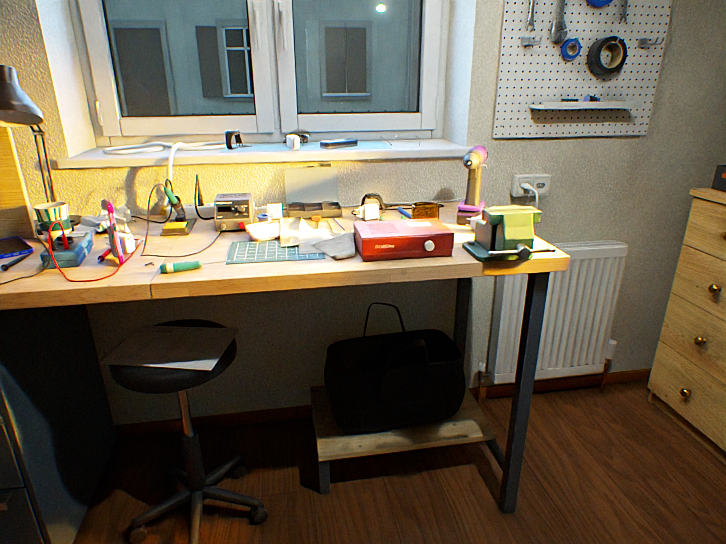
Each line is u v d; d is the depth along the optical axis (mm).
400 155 1676
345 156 1646
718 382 1731
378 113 1895
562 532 1502
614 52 1659
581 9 1610
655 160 1878
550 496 1633
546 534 1496
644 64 1712
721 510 1573
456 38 1754
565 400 2121
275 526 1528
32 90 1450
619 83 1722
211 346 1330
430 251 1213
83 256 1209
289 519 1552
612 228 1955
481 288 1953
